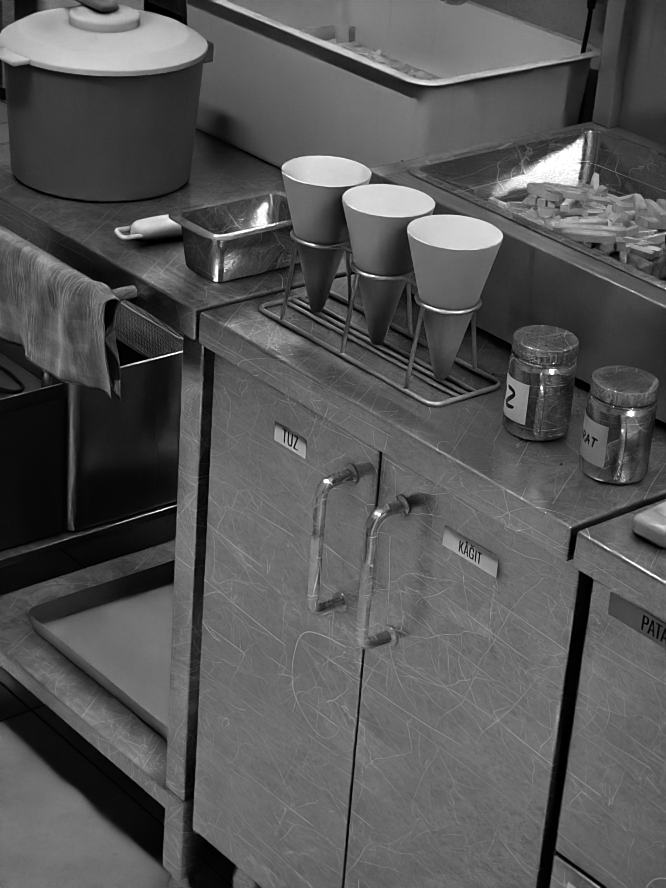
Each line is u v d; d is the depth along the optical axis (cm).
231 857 265.3
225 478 245.8
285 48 273.6
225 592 251.7
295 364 226.7
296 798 250.3
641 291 216.0
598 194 253.2
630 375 205.6
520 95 265.8
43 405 326.5
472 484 207.7
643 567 192.2
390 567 225.1
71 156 263.1
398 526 222.3
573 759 210.4
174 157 268.4
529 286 227.6
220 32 283.8
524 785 216.3
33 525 334.7
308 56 270.3
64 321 248.0
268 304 239.7
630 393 201.9
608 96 262.4
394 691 229.9
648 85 259.1
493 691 216.6
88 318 246.2
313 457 231.2
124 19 264.2
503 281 230.7
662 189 255.1
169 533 371.5
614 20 258.6
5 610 310.7
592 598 202.5
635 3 257.6
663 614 191.1
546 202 246.4
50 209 263.2
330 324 235.7
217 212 250.4
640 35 258.2
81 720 287.4
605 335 220.4
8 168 275.5
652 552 194.8
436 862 231.4
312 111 273.0
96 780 305.1
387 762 234.1
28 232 262.8
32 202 264.9
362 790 239.2
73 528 339.4
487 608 214.1
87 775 306.0
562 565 203.7
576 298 222.5
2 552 332.7
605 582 196.1
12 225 265.5
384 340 232.7
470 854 226.3
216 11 283.2
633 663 200.2
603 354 221.3
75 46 259.5
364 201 228.4
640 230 242.7
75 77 257.7
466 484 208.4
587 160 262.6
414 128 258.1
